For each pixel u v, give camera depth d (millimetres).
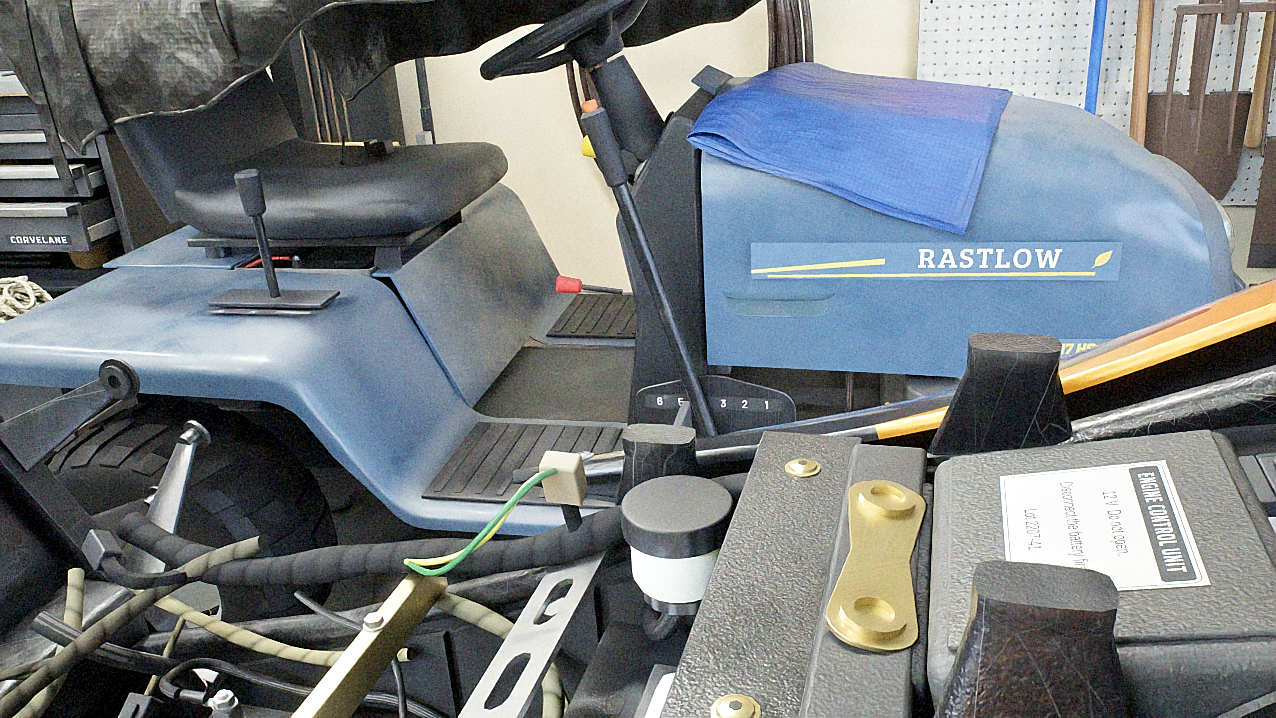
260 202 1430
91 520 738
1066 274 1334
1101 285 1338
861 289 1392
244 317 1468
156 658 596
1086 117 1455
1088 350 465
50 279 2270
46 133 1450
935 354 1410
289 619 644
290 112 2525
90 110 1416
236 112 1753
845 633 322
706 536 432
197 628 690
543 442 1572
